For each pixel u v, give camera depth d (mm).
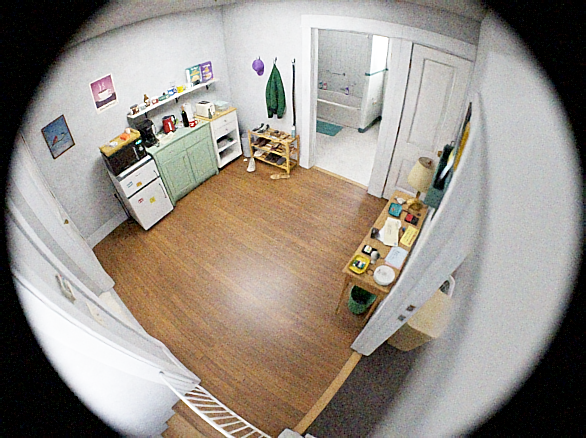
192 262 2571
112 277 2362
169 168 2853
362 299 2261
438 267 837
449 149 1434
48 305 497
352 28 2011
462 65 1651
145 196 2631
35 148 1529
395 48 1930
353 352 1894
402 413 93
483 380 63
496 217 156
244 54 2989
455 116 2028
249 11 2447
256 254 2657
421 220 1894
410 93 2180
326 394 1631
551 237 65
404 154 2677
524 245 91
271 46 2694
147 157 2531
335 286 2379
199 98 3225
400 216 1928
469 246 170
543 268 64
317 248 2707
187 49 2611
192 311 2167
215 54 3012
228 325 2088
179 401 1513
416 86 2091
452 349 113
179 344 1914
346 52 4373
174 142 2760
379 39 3392
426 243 832
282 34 2495
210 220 3005
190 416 1424
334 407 1545
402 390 1592
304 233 2856
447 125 2144
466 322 124
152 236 2817
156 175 2651
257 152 3800
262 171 3680
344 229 2889
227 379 1719
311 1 2007
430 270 871
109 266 2465
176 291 2311
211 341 1965
